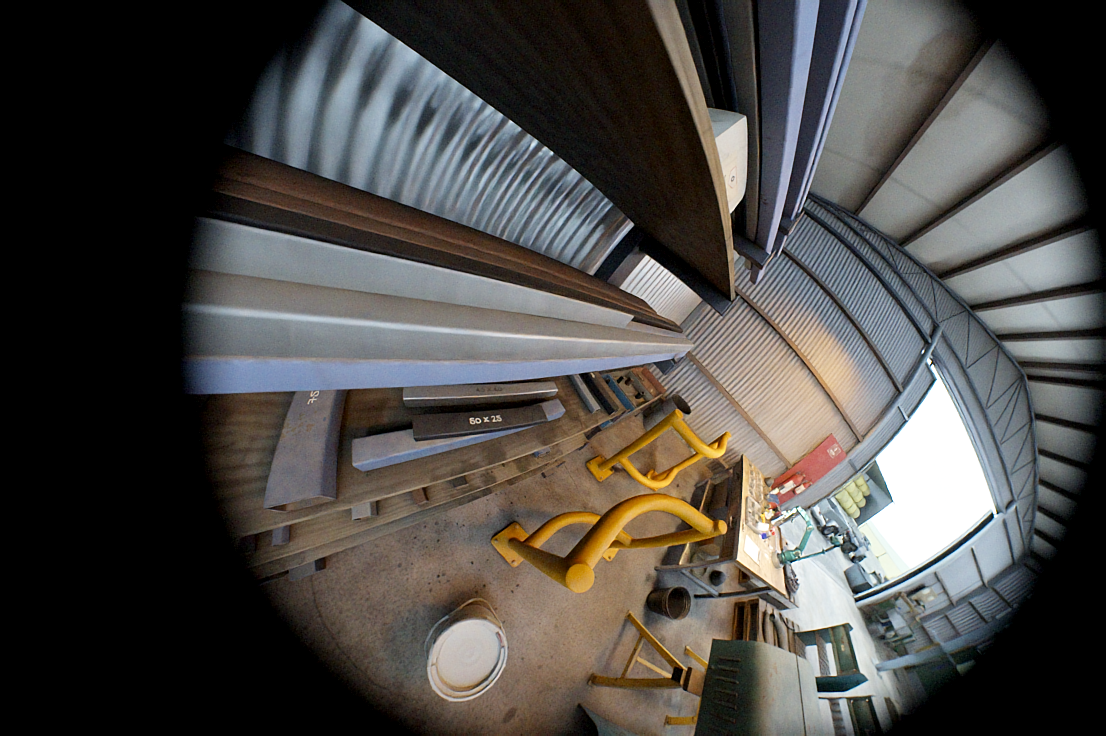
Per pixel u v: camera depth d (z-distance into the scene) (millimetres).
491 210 382
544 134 175
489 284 117
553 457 667
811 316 1959
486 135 186
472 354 112
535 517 700
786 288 2157
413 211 86
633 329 391
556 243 697
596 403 658
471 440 234
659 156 134
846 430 1433
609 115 91
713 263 386
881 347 1249
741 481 1279
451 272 81
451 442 187
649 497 522
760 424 2196
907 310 900
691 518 517
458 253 135
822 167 1176
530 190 437
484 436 265
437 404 225
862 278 1439
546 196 496
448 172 190
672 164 137
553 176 443
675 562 811
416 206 175
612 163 209
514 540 422
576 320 242
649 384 2457
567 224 663
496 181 326
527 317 170
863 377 1406
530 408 395
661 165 151
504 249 236
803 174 258
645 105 66
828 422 1636
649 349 422
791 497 1579
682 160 121
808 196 1761
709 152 94
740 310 2492
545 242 645
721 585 508
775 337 2221
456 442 197
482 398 333
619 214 777
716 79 88
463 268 131
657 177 186
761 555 499
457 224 163
